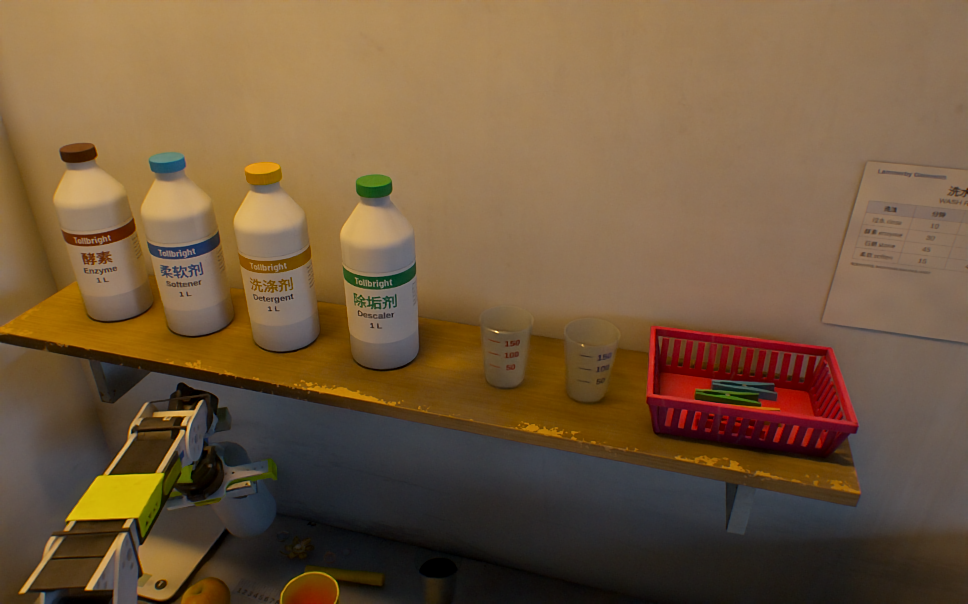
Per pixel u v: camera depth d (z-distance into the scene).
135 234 0.984
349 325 0.897
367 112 0.893
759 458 0.771
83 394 1.290
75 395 1.272
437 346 0.954
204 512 1.299
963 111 0.715
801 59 0.733
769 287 0.859
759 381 0.876
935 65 0.703
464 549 1.233
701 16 0.739
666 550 1.106
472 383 0.883
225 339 0.965
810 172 0.783
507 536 1.188
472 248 0.945
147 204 0.890
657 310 0.914
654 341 0.858
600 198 0.864
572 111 0.823
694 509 1.052
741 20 0.731
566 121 0.830
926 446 0.902
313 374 0.897
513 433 0.815
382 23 0.834
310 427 1.193
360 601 1.160
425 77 0.851
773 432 0.765
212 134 0.971
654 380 0.810
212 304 0.957
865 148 0.756
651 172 0.831
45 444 1.225
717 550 1.078
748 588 1.097
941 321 0.820
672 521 1.075
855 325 0.850
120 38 0.939
